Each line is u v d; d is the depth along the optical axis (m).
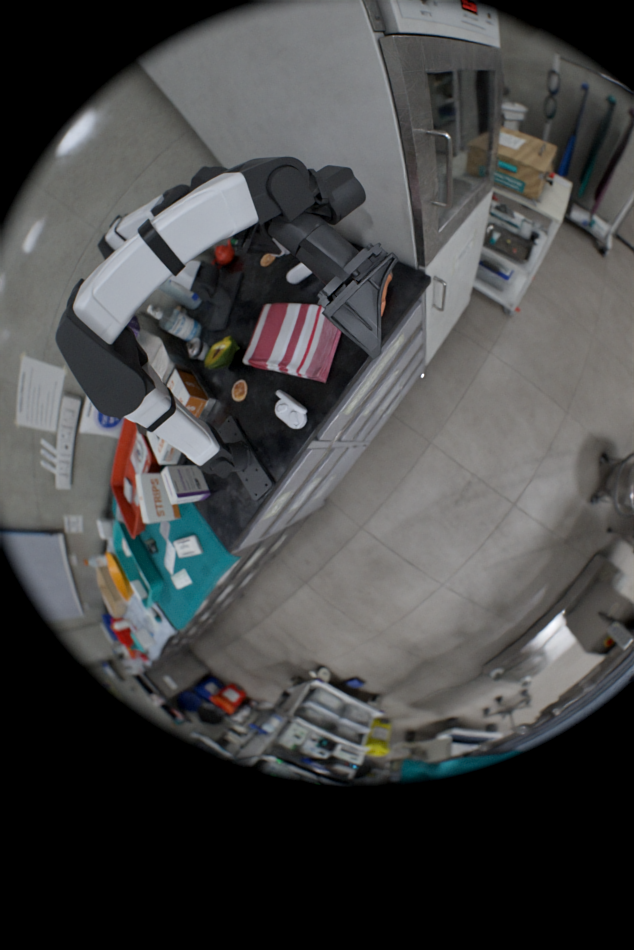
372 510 1.175
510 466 1.051
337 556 1.150
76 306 0.080
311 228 0.220
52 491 0.323
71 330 0.077
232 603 1.079
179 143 0.303
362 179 0.317
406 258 0.480
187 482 0.443
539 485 0.979
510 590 0.850
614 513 0.756
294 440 0.465
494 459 1.084
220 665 1.004
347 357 0.477
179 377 0.494
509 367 1.165
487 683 0.592
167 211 0.113
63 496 0.386
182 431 0.267
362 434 0.913
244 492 0.467
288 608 1.111
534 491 0.979
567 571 0.766
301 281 0.557
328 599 1.084
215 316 0.605
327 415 0.466
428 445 1.188
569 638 0.488
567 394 1.037
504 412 1.123
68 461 0.408
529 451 1.039
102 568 0.510
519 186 0.500
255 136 0.285
